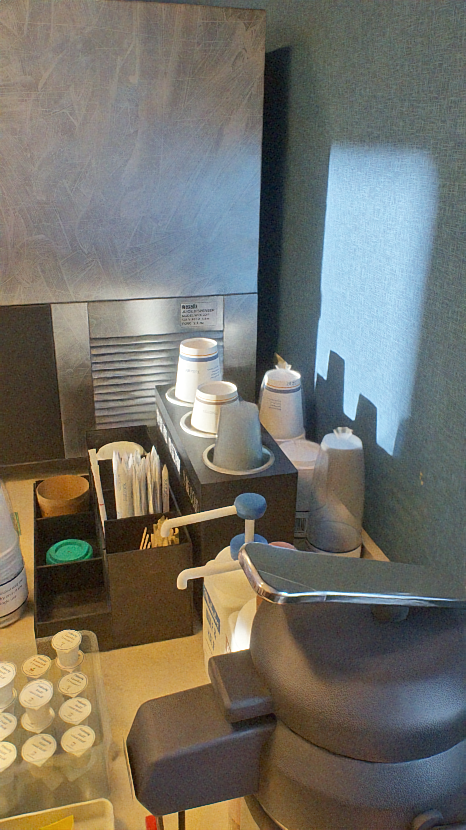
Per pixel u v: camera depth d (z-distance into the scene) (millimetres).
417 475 891
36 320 1194
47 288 1178
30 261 1152
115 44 1060
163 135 1131
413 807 333
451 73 737
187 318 1269
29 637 917
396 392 925
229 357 1325
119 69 1075
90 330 1228
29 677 764
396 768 335
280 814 363
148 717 367
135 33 1061
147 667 869
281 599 321
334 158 1046
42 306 1188
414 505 906
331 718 328
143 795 349
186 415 1040
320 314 1159
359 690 331
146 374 1300
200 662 878
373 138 920
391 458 957
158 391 1142
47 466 1310
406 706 326
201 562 897
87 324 1222
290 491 888
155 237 1194
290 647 357
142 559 851
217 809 688
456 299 768
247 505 726
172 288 1239
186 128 1137
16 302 1173
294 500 895
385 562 384
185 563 872
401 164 856
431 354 830
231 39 1102
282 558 351
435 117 774
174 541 887
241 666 370
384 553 1007
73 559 1023
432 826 336
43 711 692
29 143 1081
